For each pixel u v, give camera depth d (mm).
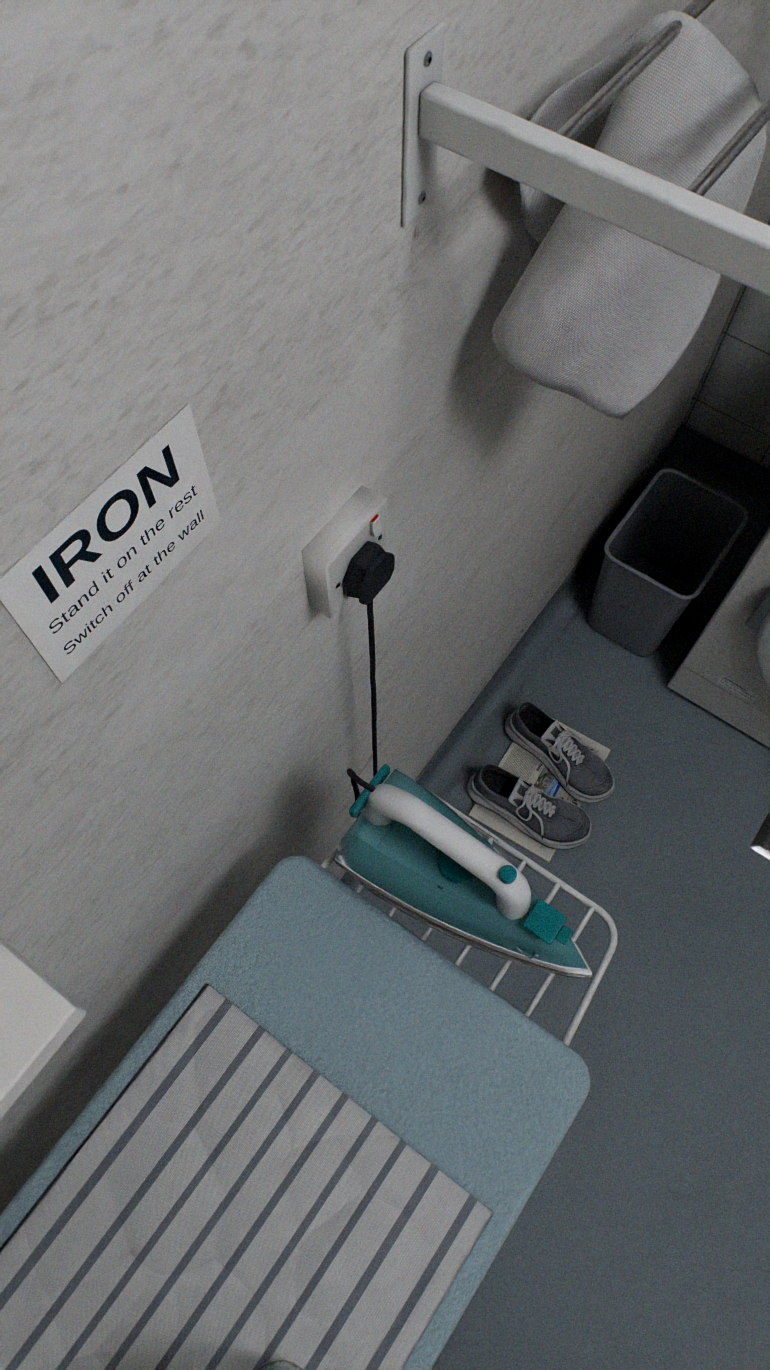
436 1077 842
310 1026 861
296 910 909
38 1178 803
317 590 778
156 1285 766
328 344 594
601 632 2042
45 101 330
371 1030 860
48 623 502
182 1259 774
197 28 368
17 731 537
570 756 1842
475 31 537
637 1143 1599
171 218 414
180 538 569
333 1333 752
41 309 380
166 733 711
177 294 446
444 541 1060
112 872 772
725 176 659
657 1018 1691
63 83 332
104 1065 1065
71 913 746
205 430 530
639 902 1787
